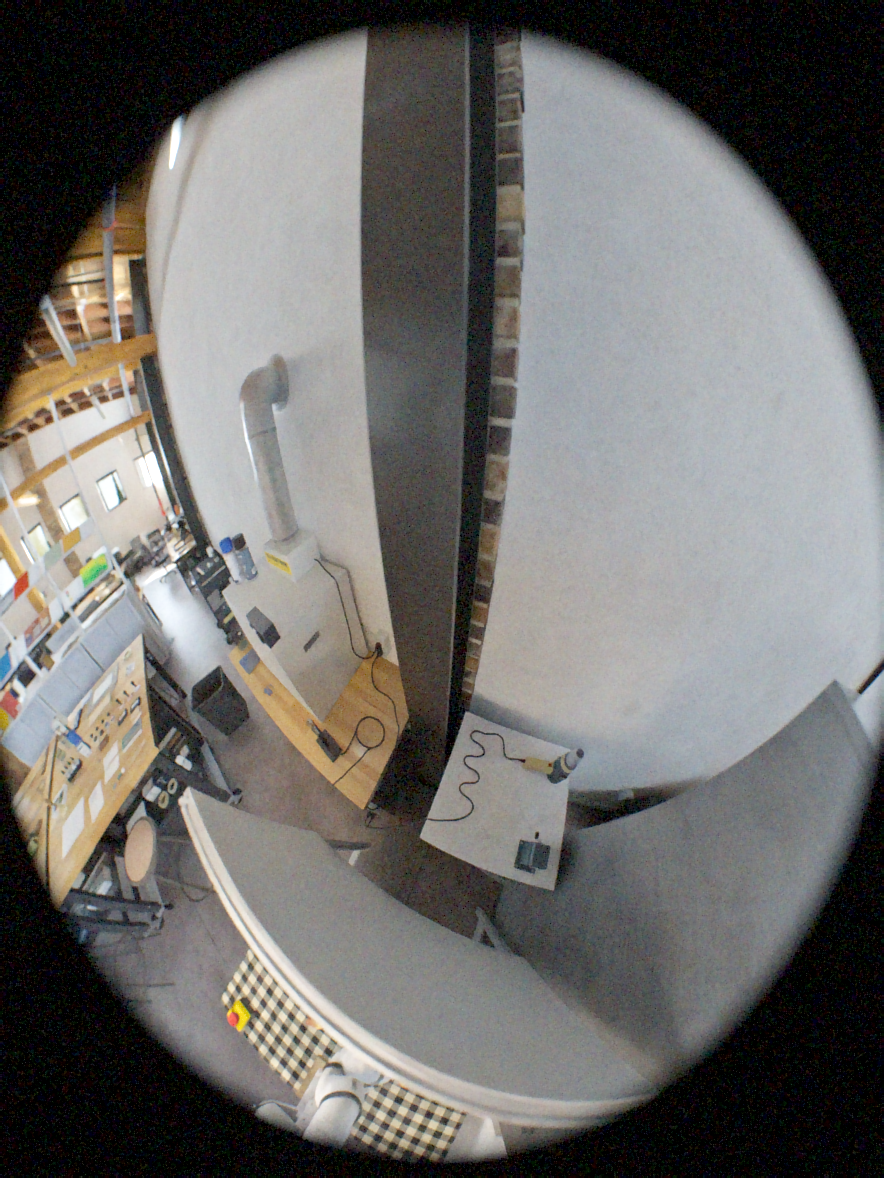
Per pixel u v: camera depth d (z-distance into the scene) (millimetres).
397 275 169
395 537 395
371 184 93
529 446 423
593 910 273
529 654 718
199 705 1198
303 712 909
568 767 622
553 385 336
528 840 577
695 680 437
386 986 128
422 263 154
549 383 338
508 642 733
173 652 1899
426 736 859
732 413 158
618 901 227
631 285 163
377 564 823
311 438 652
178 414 1158
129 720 499
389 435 299
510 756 815
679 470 277
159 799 600
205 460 1221
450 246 134
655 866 197
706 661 393
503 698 905
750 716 330
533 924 445
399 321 204
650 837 249
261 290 375
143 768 410
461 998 140
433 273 158
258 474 627
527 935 430
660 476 307
